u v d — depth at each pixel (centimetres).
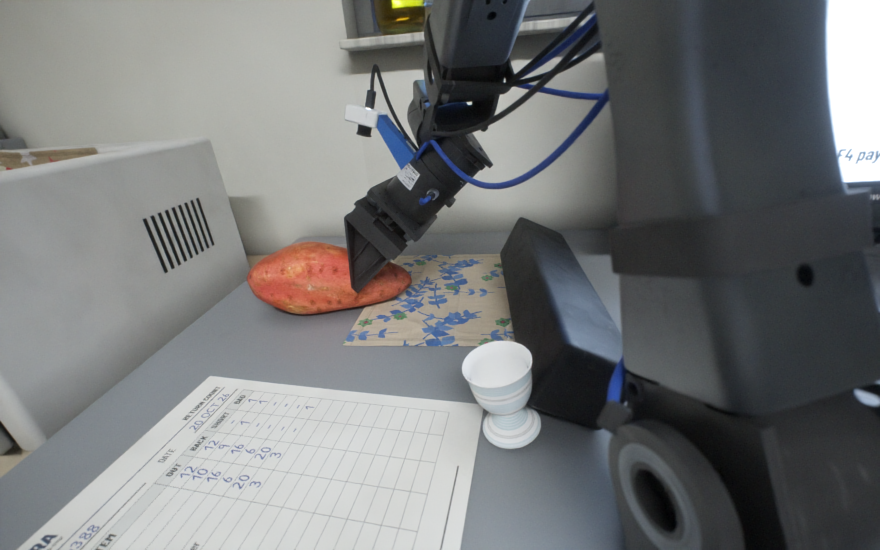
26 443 36.1
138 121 74.0
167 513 27.1
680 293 12.4
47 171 36.9
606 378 27.8
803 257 11.3
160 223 49.3
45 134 77.3
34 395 35.6
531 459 29.0
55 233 37.4
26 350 35.0
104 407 37.4
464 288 54.0
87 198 40.4
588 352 27.3
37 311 35.9
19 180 34.6
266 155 74.1
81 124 75.5
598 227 73.0
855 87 39.4
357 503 26.7
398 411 34.2
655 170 12.5
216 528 25.9
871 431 12.1
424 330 45.3
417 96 44.5
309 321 49.1
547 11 65.1
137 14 65.9
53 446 33.4
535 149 68.2
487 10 27.5
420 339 43.7
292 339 45.7
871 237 11.9
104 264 42.1
